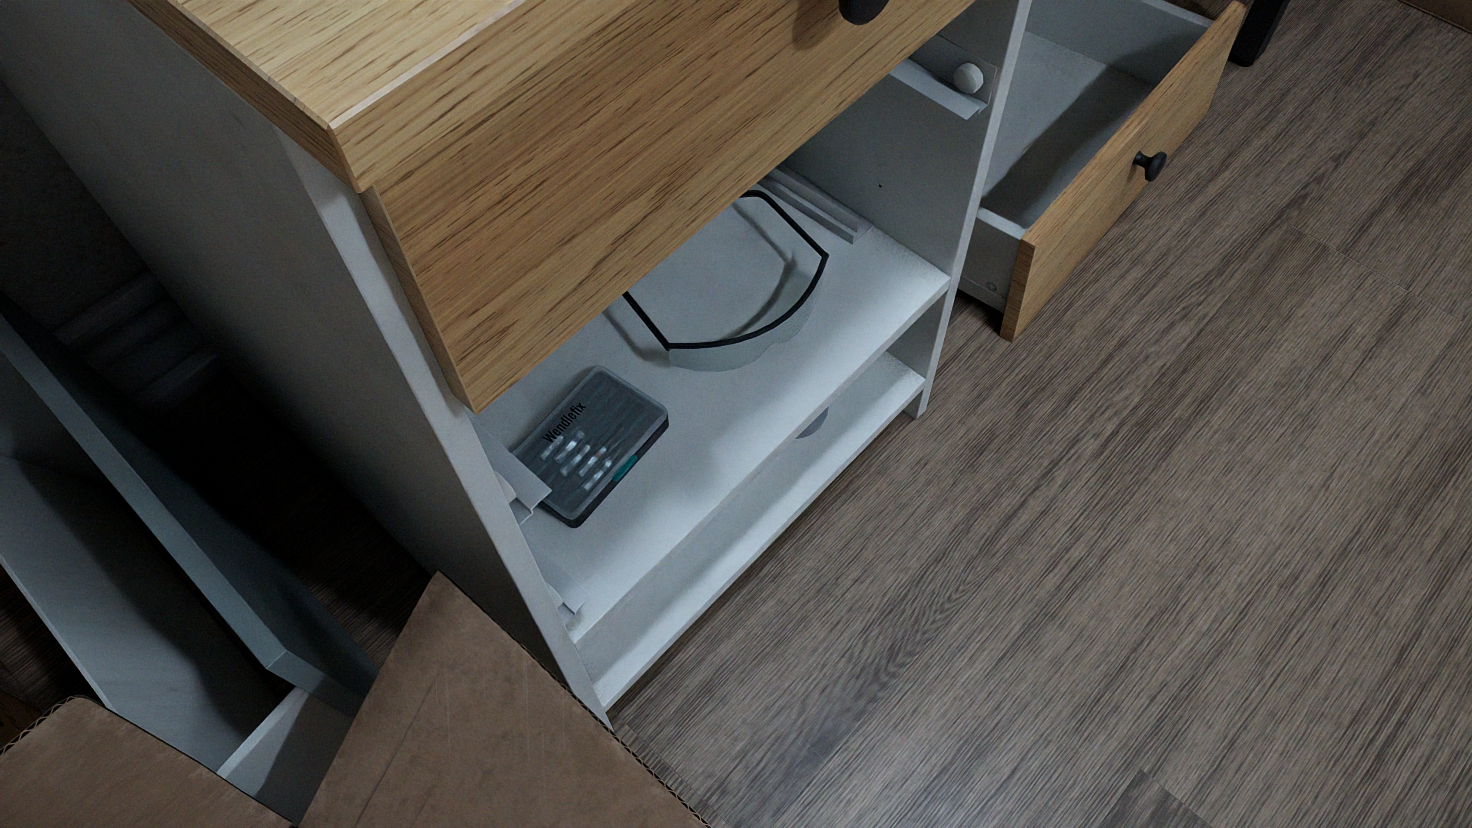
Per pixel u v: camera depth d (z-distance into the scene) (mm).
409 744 588
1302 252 1169
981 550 1001
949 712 926
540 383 828
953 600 977
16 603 991
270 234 416
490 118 340
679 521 768
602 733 529
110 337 1009
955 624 965
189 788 554
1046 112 1246
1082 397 1082
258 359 790
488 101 301
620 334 850
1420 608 965
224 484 1050
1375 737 909
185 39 306
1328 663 941
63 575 835
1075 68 1282
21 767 471
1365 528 1005
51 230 914
